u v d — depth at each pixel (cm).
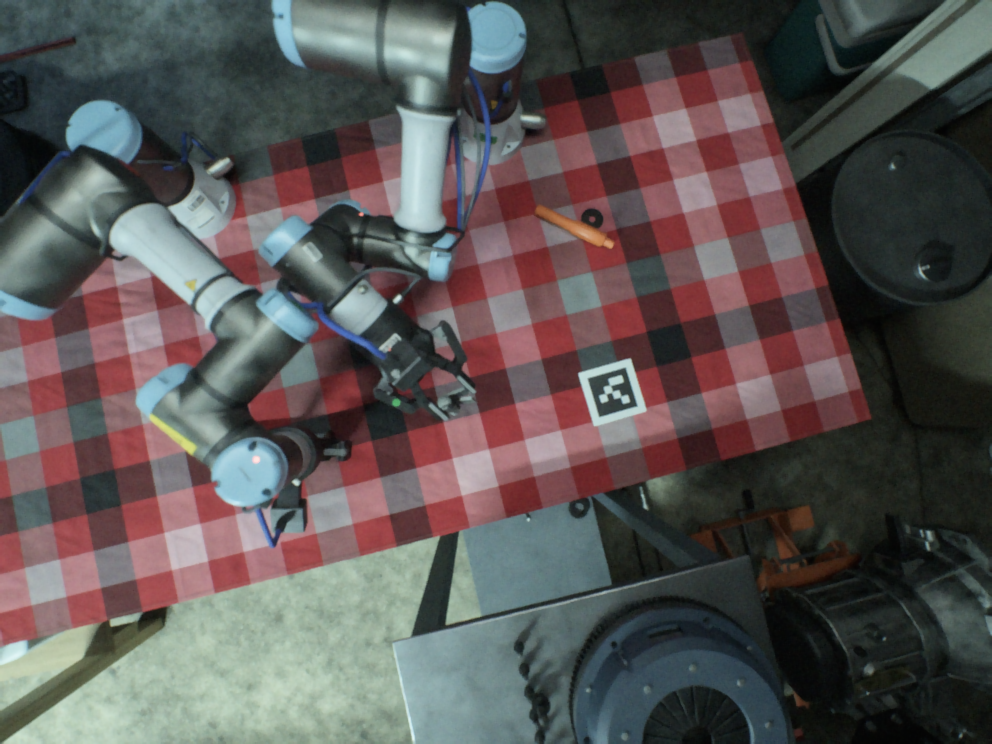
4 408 69.7
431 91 38.6
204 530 68.2
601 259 71.7
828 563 106.7
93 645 117.6
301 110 151.1
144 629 129.9
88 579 67.6
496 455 69.1
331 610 137.6
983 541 139.2
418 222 47.7
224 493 37.8
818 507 140.1
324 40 36.7
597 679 50.6
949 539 86.0
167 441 69.3
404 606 137.7
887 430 142.1
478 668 54.5
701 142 73.3
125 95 151.7
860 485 140.7
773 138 73.4
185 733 134.5
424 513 68.4
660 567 137.9
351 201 53.8
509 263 71.6
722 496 140.5
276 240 42.6
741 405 69.8
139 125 53.8
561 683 54.3
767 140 73.4
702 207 72.4
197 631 137.1
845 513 140.0
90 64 152.7
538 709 51.9
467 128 68.4
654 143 73.3
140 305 71.1
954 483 140.7
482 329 70.7
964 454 141.5
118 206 37.9
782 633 91.6
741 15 154.1
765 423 69.5
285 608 137.7
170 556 67.9
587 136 73.4
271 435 43.0
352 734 134.6
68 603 67.3
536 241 71.9
